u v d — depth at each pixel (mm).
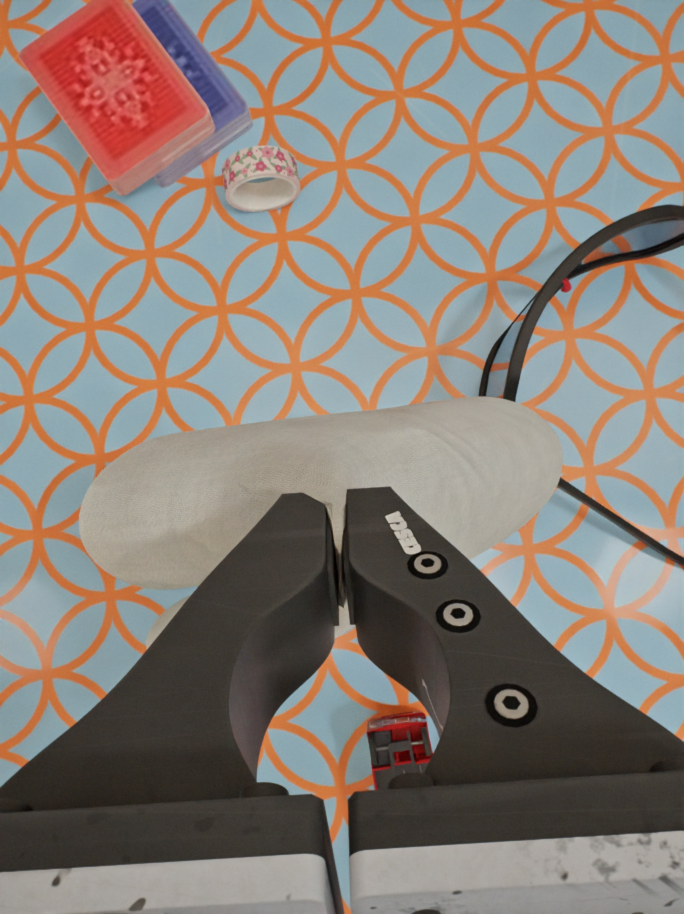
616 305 372
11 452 378
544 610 358
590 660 355
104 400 379
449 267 378
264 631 108
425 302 376
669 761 77
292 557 118
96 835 72
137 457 185
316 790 355
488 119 385
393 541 119
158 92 359
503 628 102
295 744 357
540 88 385
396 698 357
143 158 356
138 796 84
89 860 70
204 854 69
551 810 71
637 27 386
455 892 66
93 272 386
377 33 392
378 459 151
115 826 72
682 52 383
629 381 367
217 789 84
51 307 385
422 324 375
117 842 71
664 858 66
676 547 358
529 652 98
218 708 94
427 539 119
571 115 383
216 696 96
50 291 386
